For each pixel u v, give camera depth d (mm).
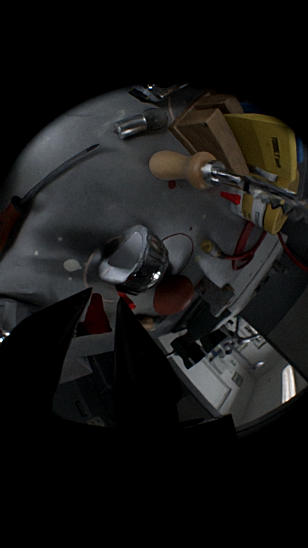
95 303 94
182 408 1286
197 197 177
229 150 95
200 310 425
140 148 99
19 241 80
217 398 2013
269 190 54
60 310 59
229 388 2339
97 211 116
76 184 90
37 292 116
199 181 81
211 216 220
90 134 69
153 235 130
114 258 140
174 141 110
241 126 71
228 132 81
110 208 122
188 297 211
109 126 72
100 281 166
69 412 814
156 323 312
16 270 89
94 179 96
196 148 112
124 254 133
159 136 99
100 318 81
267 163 94
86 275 148
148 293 244
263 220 189
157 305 219
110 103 56
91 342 229
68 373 394
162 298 211
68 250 119
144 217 151
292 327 821
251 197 176
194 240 232
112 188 111
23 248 86
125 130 71
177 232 196
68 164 68
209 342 374
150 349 66
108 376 1552
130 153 98
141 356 59
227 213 243
